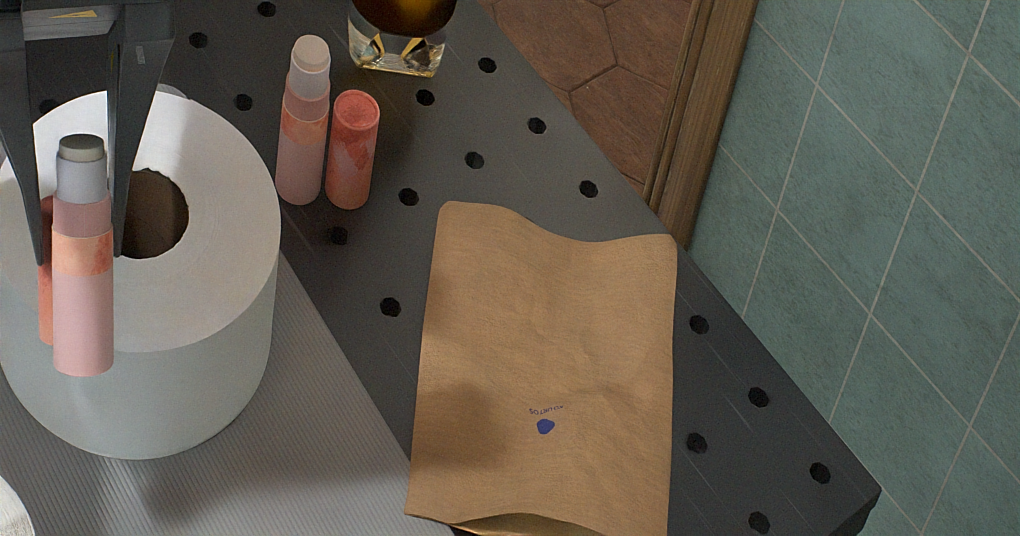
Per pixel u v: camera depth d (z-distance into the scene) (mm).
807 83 1877
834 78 1844
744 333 1000
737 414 963
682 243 2100
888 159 1817
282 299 940
